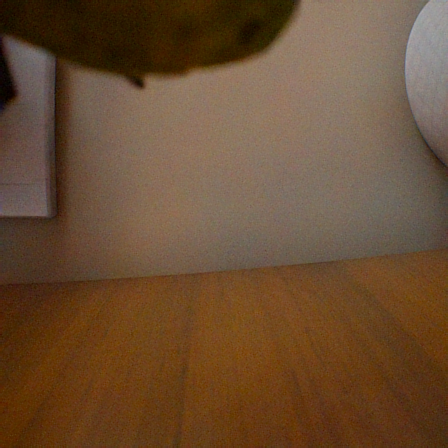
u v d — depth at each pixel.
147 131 0.183
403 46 0.178
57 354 0.119
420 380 0.090
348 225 0.197
